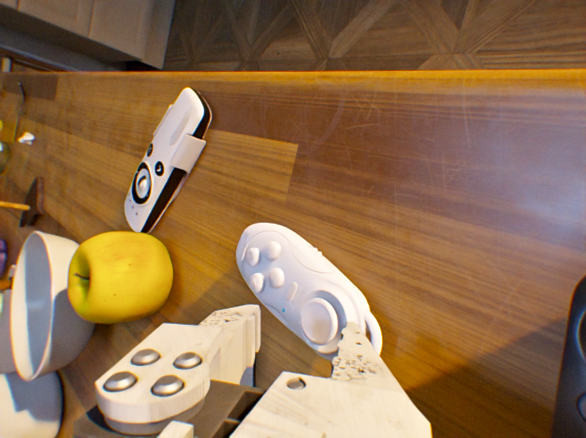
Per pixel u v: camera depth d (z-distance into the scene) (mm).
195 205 314
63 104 570
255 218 263
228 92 295
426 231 180
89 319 291
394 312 188
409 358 181
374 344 177
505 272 157
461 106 174
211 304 289
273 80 261
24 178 691
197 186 314
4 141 827
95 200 459
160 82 371
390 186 195
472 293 164
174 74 357
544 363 145
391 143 196
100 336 419
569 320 121
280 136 252
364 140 207
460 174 172
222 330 104
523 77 159
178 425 72
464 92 173
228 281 277
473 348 163
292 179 242
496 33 1022
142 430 73
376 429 70
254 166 267
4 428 424
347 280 195
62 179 548
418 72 194
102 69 2525
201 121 293
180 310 317
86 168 487
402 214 189
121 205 409
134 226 342
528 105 156
